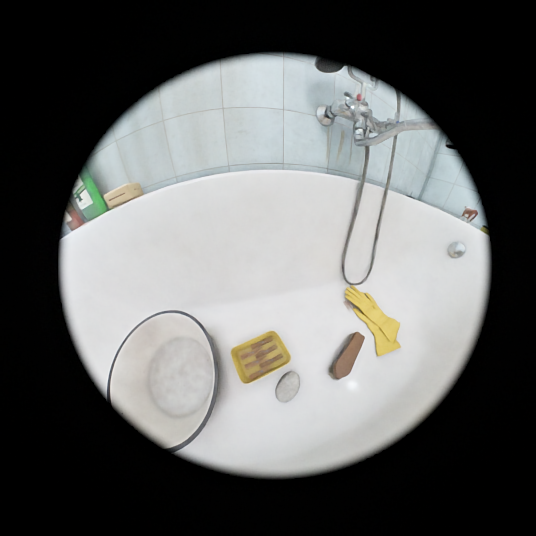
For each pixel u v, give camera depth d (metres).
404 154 0.256
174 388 0.194
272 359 0.285
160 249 0.261
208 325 0.367
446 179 0.238
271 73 0.098
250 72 0.091
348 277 0.512
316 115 0.181
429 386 0.108
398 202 0.319
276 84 0.119
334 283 0.500
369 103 0.143
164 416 0.121
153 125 0.113
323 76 0.103
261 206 0.275
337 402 0.188
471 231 0.143
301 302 0.444
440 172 0.251
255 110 0.160
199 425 0.100
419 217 0.315
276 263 0.395
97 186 0.124
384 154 0.262
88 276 0.165
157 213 0.207
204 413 0.122
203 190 0.216
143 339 0.230
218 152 0.212
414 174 0.320
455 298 0.200
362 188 0.272
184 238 0.269
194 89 0.092
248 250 0.343
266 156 0.246
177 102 0.100
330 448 0.094
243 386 0.234
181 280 0.338
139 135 0.112
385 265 0.483
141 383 0.159
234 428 0.146
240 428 0.148
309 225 0.339
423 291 0.329
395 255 0.445
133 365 0.172
